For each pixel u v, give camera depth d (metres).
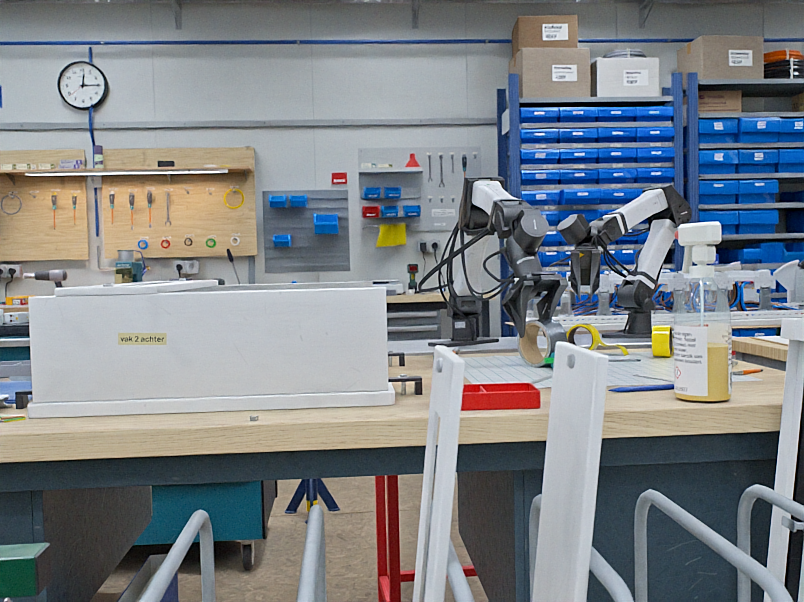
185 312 1.158
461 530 1.748
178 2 4.875
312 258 5.081
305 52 5.031
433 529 0.768
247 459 1.109
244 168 4.822
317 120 5.032
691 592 1.206
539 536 0.887
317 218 5.059
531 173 4.700
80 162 4.798
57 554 1.182
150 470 1.100
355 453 1.120
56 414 1.147
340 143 5.070
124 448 1.057
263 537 2.761
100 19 4.932
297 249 5.072
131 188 4.935
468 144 5.135
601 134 4.722
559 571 0.803
